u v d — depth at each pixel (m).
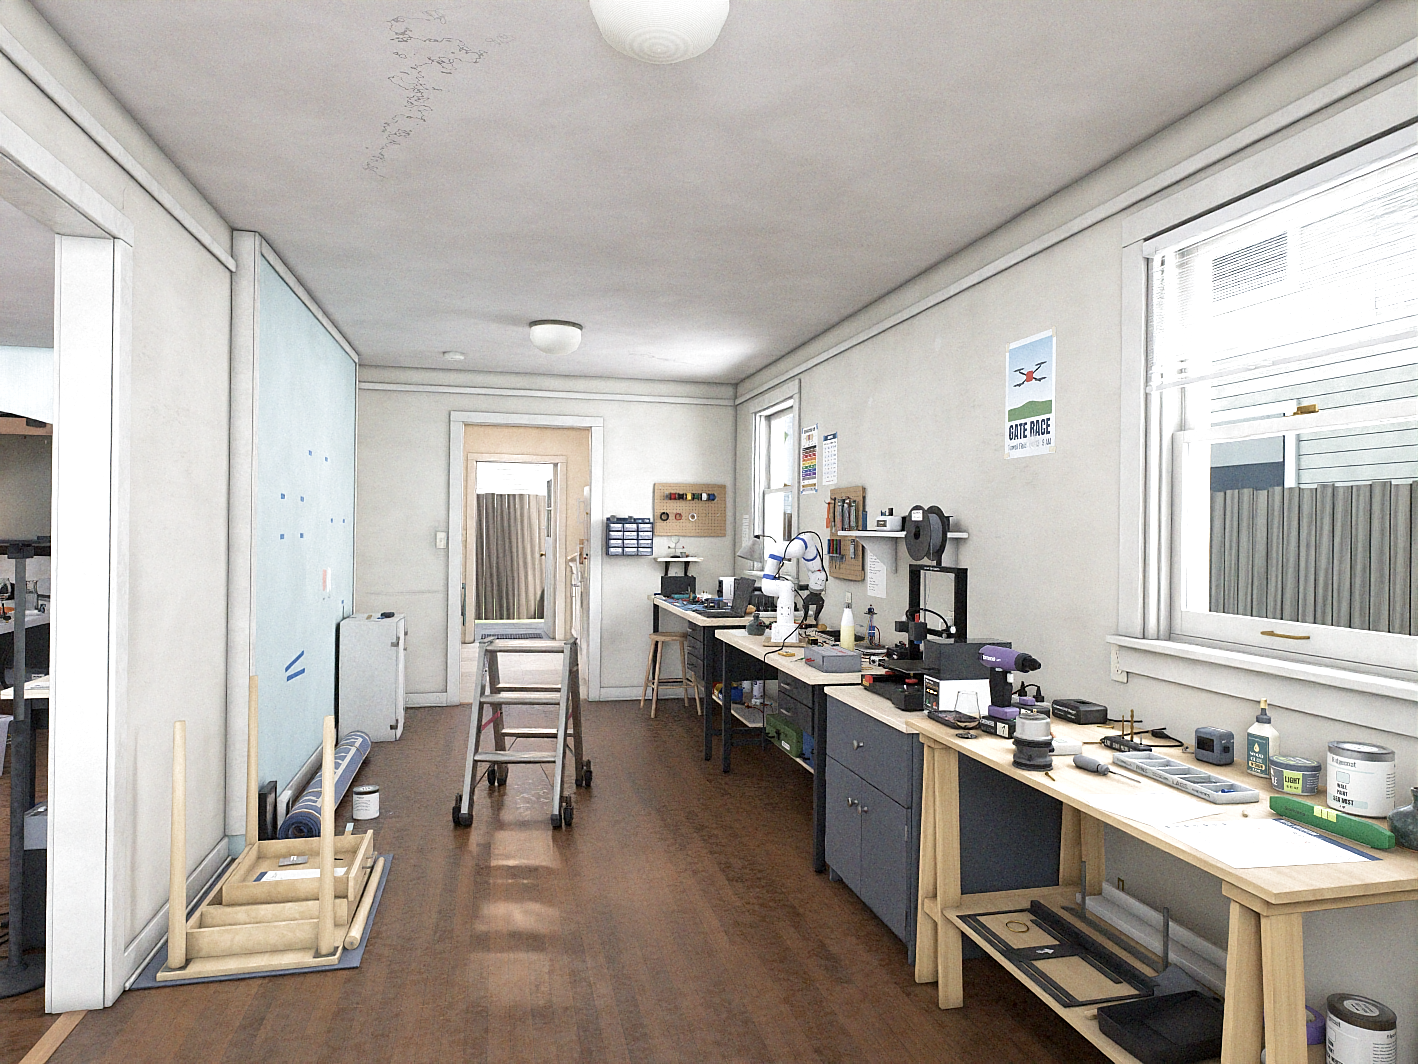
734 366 6.209
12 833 2.520
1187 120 2.416
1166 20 1.969
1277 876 1.415
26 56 1.901
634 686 6.775
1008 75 2.214
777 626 4.145
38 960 2.598
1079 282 2.858
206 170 2.869
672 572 6.843
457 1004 2.422
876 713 2.862
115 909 2.408
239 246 3.447
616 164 2.784
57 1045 2.203
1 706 6.241
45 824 2.687
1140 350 2.557
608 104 2.390
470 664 8.388
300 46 2.118
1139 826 1.649
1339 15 1.943
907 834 2.665
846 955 2.727
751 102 2.370
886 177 2.861
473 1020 2.344
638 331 5.141
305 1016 2.354
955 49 2.098
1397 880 1.407
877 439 4.365
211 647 3.253
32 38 1.964
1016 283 3.207
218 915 2.746
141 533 2.599
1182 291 2.558
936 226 3.315
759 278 4.028
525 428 10.049
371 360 6.144
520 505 12.130
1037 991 2.011
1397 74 1.851
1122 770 2.039
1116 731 2.441
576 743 4.400
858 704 3.005
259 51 2.143
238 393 3.447
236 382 3.445
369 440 6.328
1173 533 2.532
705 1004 2.436
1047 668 2.999
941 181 2.889
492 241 3.550
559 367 6.328
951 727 2.451
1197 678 2.340
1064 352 2.930
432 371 6.428
